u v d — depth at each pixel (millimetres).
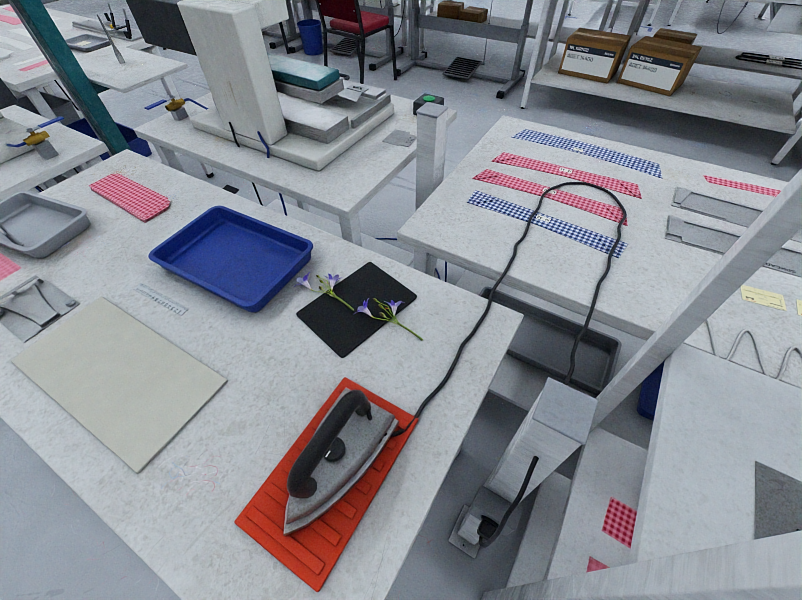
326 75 1014
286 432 606
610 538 742
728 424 521
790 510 453
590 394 1230
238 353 702
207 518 531
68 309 775
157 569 494
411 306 766
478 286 1536
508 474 625
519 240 875
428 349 700
